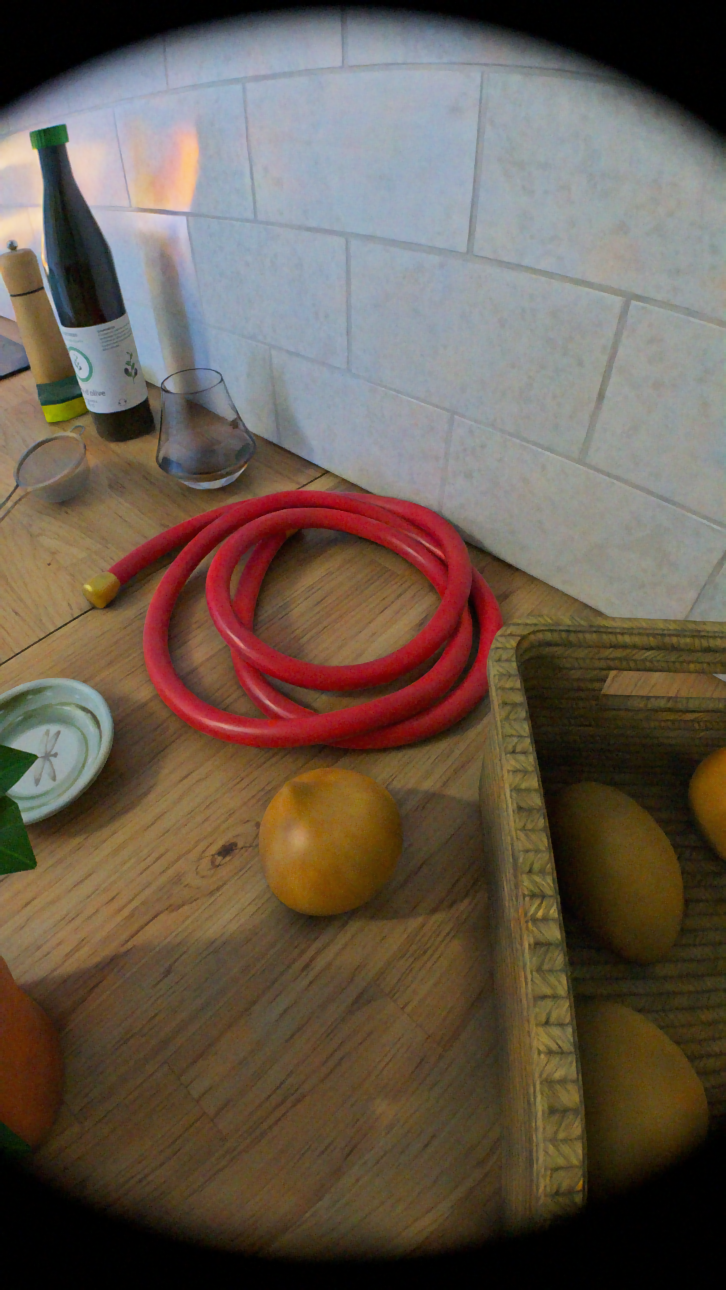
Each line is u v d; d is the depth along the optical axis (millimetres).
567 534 368
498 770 229
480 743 318
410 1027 223
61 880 268
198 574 423
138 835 284
